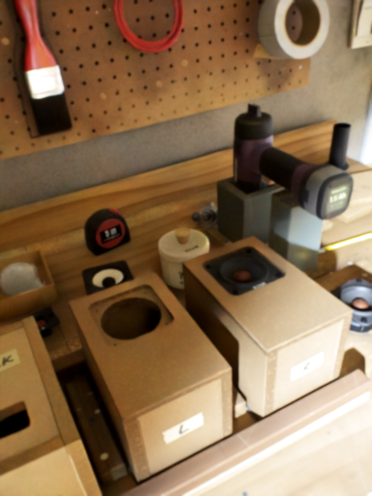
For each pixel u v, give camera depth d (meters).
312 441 0.448
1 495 0.323
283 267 0.480
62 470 0.341
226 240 0.736
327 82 0.947
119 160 0.817
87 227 0.727
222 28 0.752
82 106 0.711
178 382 0.366
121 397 0.358
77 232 0.812
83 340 0.442
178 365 0.380
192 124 0.849
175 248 0.637
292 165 0.572
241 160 0.645
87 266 0.723
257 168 0.634
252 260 0.499
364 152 1.099
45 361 0.396
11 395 0.369
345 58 0.936
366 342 0.548
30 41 0.615
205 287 0.464
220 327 0.464
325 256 0.696
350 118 1.032
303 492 0.407
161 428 0.373
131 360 0.389
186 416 0.381
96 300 0.459
